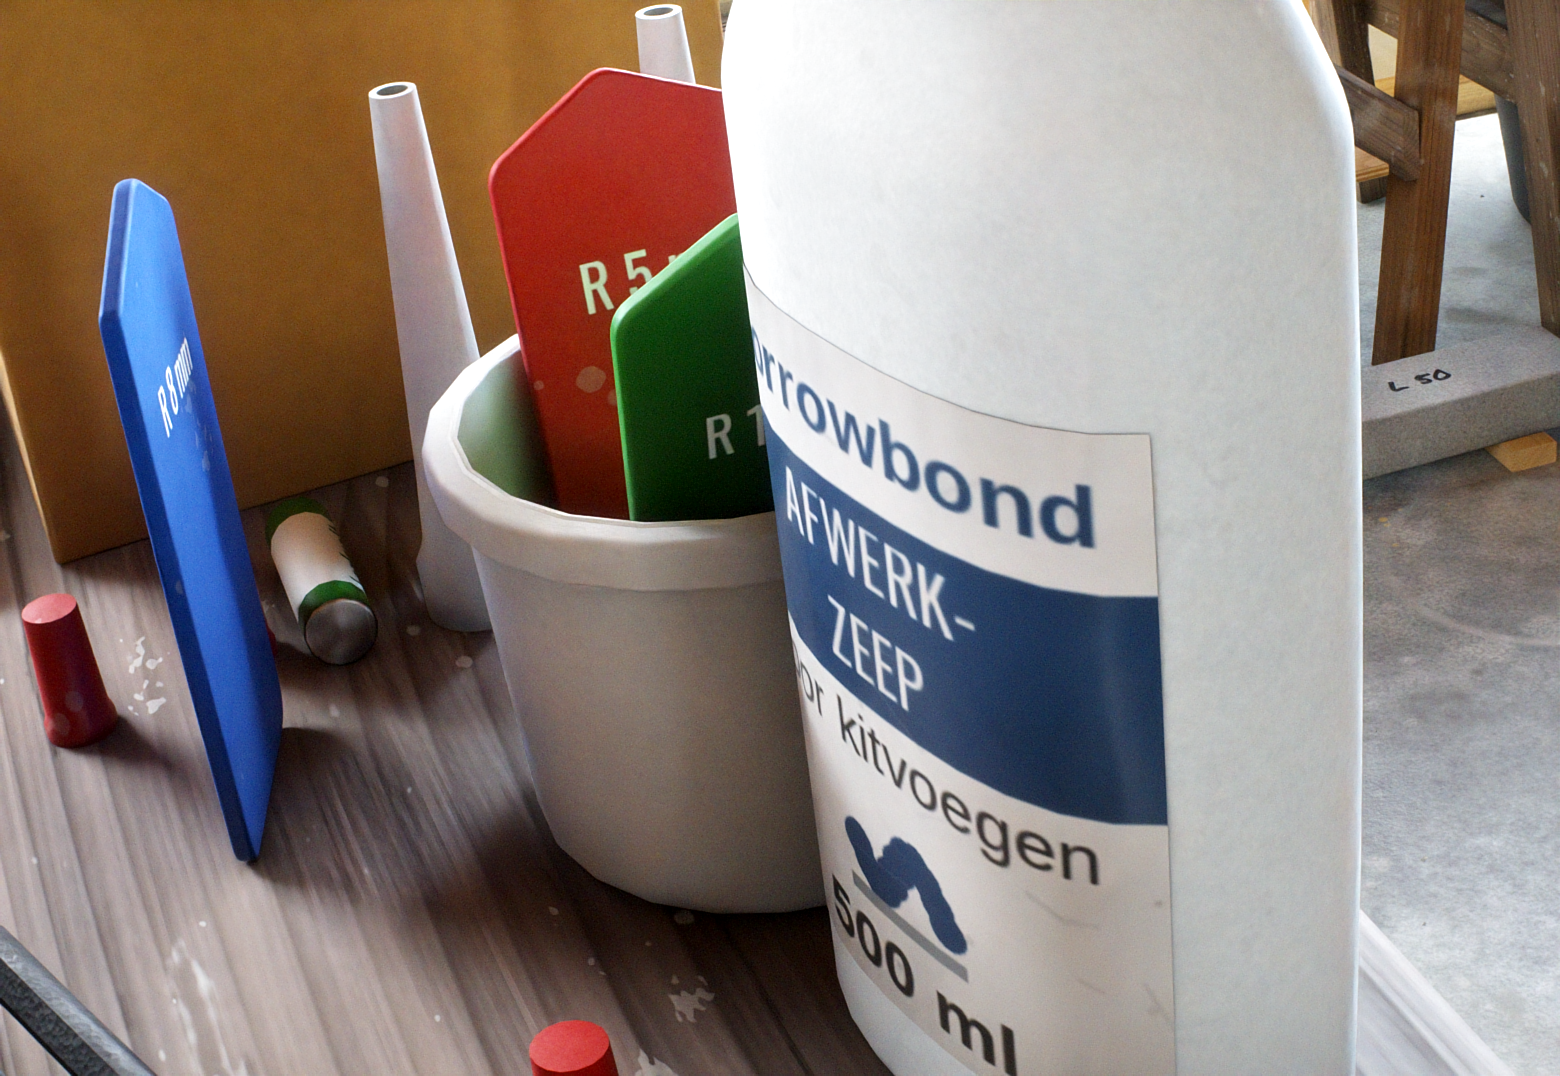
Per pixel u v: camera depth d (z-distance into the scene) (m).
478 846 0.445
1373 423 2.317
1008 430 0.289
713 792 0.402
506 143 0.556
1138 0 0.268
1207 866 0.311
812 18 0.296
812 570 0.340
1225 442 0.285
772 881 0.411
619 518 0.445
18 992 0.330
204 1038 0.404
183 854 0.451
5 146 0.511
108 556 0.556
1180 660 0.297
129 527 0.557
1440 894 1.835
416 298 0.481
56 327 0.532
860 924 0.366
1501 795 1.931
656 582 0.377
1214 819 0.308
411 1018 0.404
